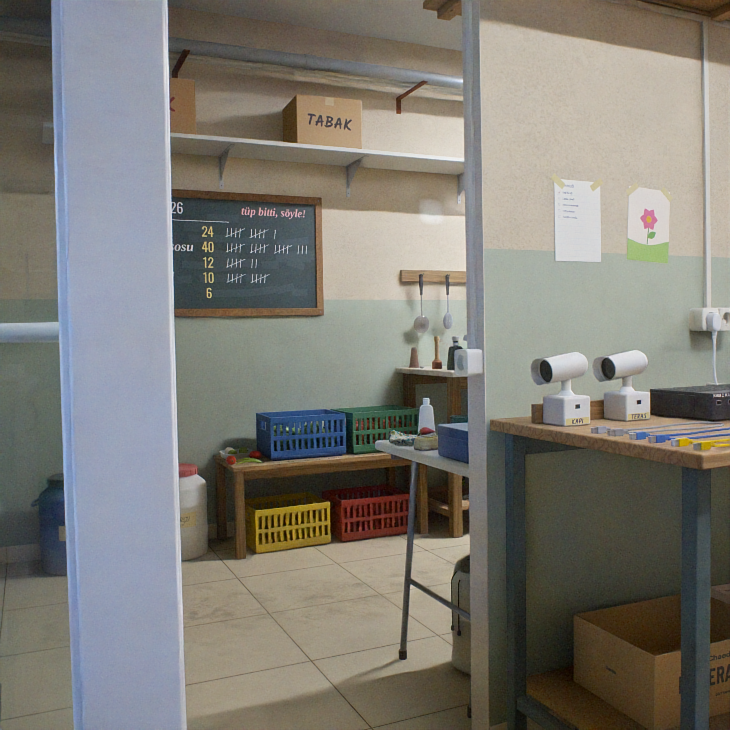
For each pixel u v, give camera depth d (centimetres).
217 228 401.6
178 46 362.5
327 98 393.4
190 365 398.4
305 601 305.9
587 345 199.2
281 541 378.2
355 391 436.7
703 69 212.8
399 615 288.6
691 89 212.3
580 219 197.2
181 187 394.4
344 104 396.8
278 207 414.9
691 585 132.9
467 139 190.4
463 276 461.3
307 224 421.8
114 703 62.2
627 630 193.1
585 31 196.8
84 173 60.4
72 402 60.6
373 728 205.1
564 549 197.8
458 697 221.9
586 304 198.8
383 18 410.5
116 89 61.2
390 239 443.5
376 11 401.3
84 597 61.2
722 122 217.5
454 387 394.3
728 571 222.5
